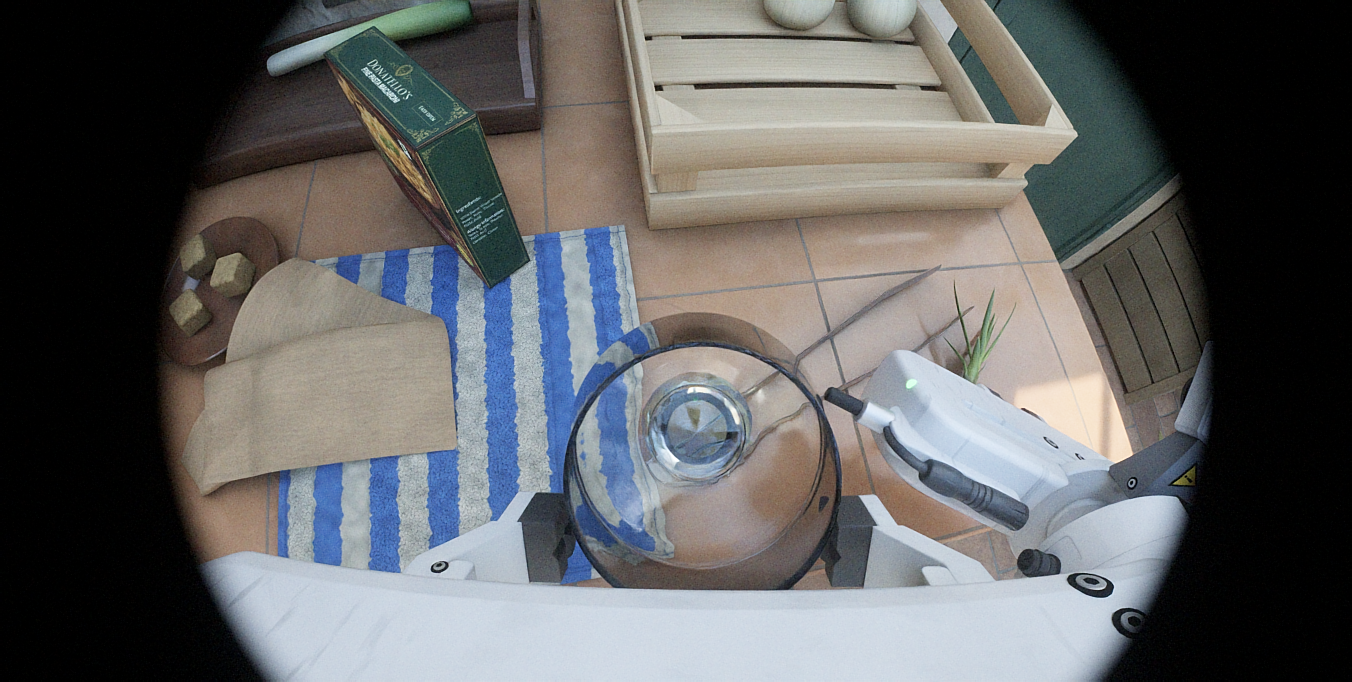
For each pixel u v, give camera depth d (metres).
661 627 0.066
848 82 0.438
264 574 0.071
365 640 0.060
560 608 0.069
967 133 0.307
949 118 0.429
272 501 0.272
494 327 0.322
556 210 0.365
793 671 0.058
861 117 0.415
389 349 0.282
